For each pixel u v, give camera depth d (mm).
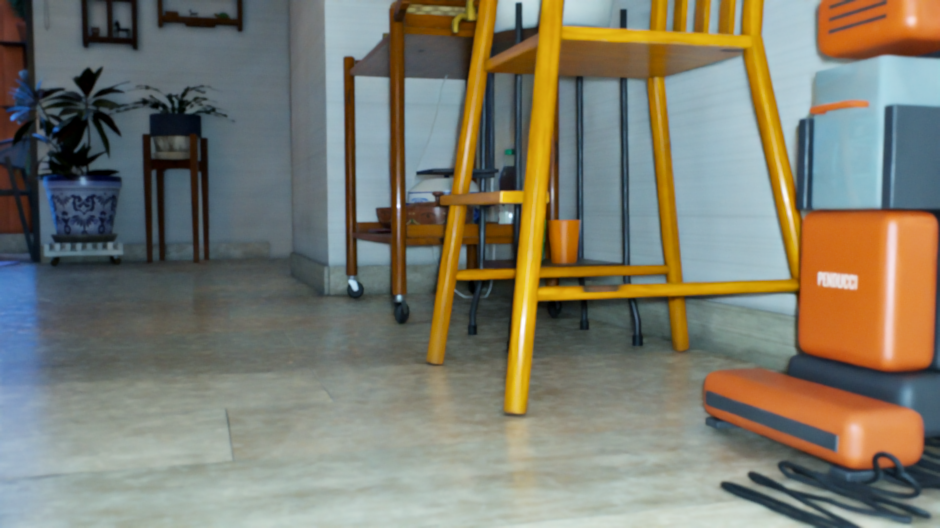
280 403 1396
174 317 2553
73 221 5089
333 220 3198
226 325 2365
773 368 1681
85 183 5051
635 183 2229
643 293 1365
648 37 1394
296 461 1070
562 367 1704
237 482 988
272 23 5767
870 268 1049
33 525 855
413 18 2348
